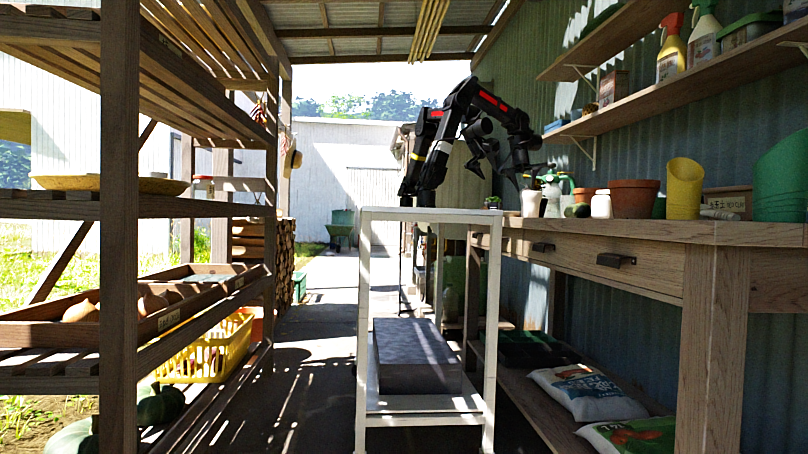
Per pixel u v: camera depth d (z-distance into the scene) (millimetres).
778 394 1066
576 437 1190
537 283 2589
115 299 751
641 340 1586
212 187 1801
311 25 3512
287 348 2409
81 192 740
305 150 10575
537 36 2671
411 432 1514
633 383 1643
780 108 1089
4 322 843
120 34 734
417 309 3341
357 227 10706
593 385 1402
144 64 950
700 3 1186
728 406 633
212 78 1219
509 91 3186
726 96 1238
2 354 802
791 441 1022
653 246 758
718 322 626
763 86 1122
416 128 1746
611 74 1587
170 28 1489
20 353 838
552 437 1186
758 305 663
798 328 1013
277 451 1368
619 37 1606
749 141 1168
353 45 3980
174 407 1224
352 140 10660
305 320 3051
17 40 740
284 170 3897
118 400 759
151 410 1179
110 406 758
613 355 1773
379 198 10729
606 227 854
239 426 1520
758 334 1125
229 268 1867
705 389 632
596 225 891
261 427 1518
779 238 596
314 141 10584
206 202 1126
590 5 2035
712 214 859
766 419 1086
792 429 1020
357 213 10694
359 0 2946
